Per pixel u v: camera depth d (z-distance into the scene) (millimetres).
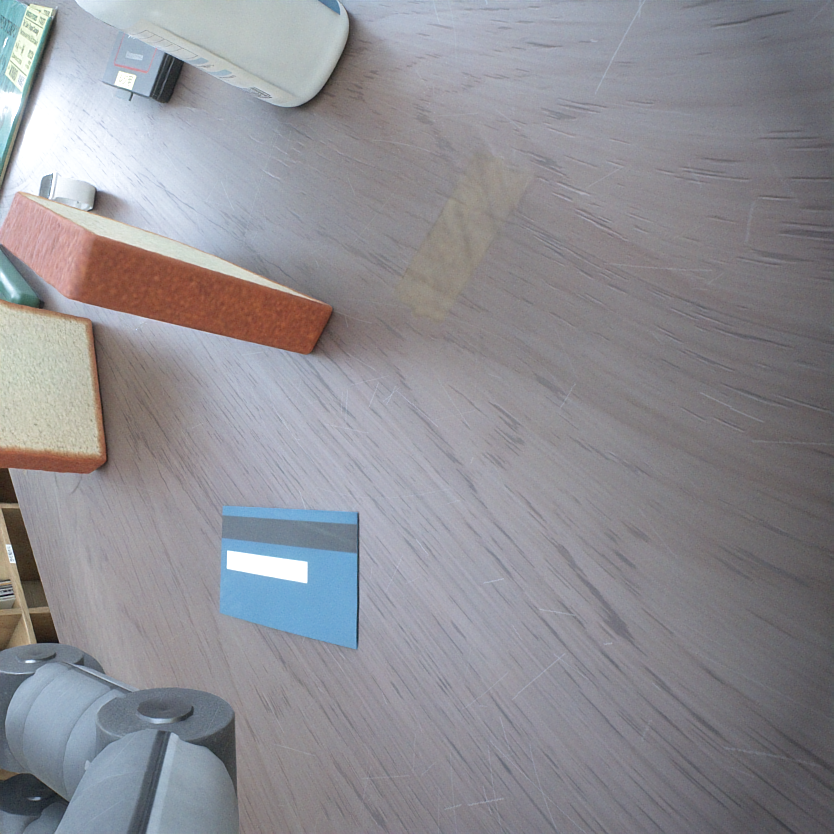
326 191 288
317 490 271
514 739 190
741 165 165
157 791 59
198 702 81
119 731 73
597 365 184
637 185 180
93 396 450
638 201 180
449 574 216
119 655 391
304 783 257
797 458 150
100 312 473
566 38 204
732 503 156
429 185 242
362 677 240
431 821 209
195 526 341
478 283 220
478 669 203
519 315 206
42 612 1665
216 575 321
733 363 159
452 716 208
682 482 163
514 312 208
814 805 150
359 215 270
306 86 291
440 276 233
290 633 274
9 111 718
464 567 212
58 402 431
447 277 231
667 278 171
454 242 230
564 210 197
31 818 95
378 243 260
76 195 488
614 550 174
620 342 179
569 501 186
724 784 156
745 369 157
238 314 251
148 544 378
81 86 563
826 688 147
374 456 249
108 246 212
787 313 154
